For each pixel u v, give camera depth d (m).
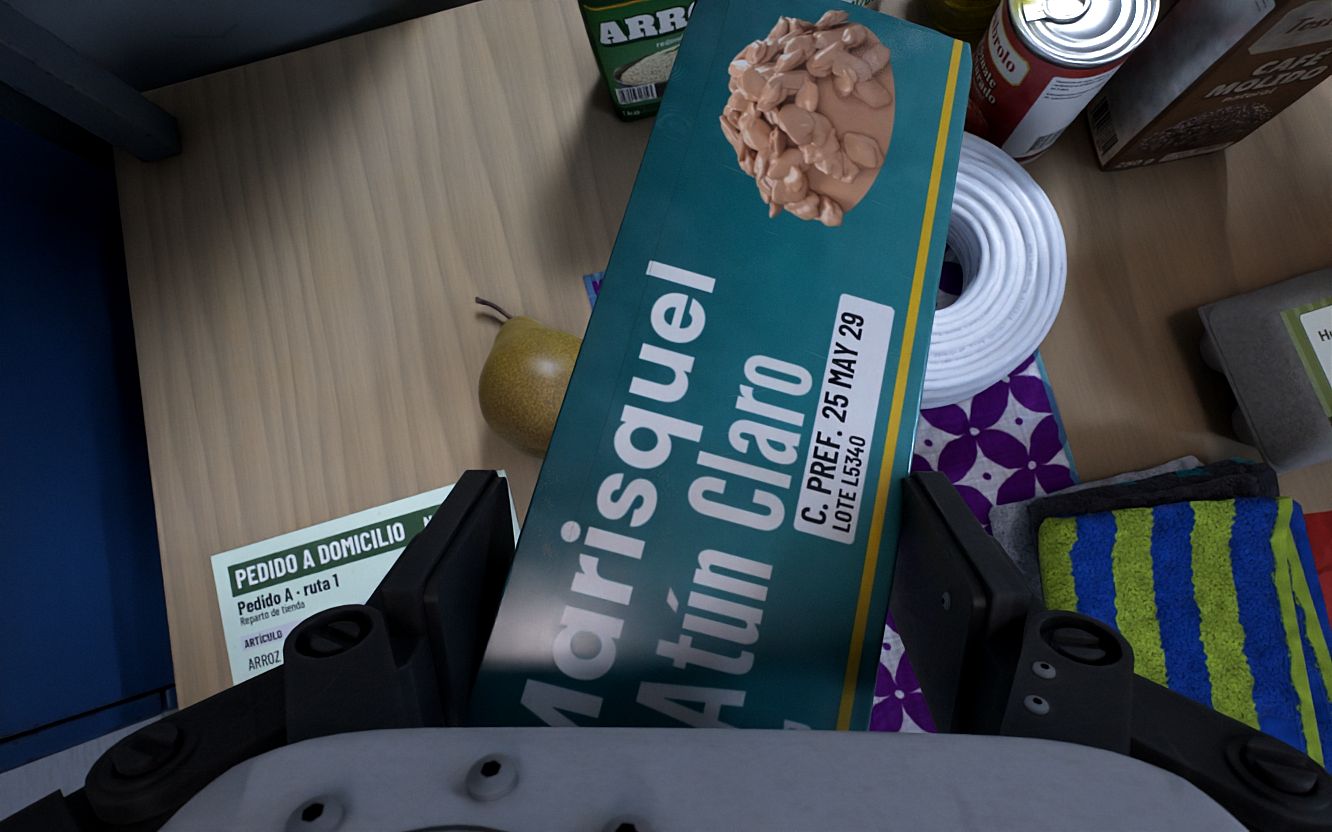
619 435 0.125
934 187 0.148
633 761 0.063
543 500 0.120
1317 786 0.074
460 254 0.482
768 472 0.127
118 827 0.075
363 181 0.495
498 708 0.111
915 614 0.121
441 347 0.474
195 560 0.468
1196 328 0.437
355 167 0.496
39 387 0.489
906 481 0.127
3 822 0.074
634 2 0.369
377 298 0.482
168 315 0.493
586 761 0.063
